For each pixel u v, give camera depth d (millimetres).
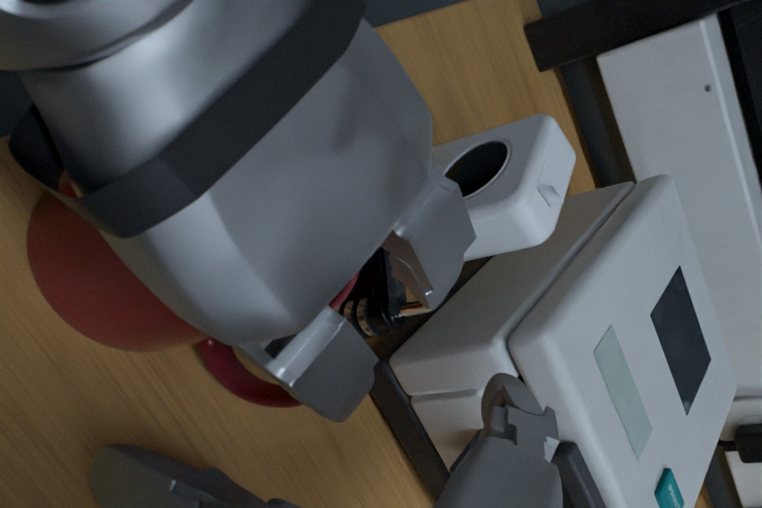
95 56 136
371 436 438
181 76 148
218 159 159
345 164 189
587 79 700
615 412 419
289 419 389
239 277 179
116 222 153
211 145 157
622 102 624
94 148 150
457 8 556
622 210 492
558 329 376
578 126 705
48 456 291
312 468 399
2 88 982
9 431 280
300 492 391
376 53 188
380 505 438
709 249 667
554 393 385
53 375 295
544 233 381
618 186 546
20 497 281
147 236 161
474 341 387
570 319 387
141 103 146
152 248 163
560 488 260
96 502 304
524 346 374
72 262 278
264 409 377
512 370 388
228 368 343
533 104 637
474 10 575
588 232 481
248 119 161
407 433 439
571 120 694
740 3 565
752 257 656
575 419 391
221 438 355
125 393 319
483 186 385
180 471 223
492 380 344
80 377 304
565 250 463
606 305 423
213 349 333
